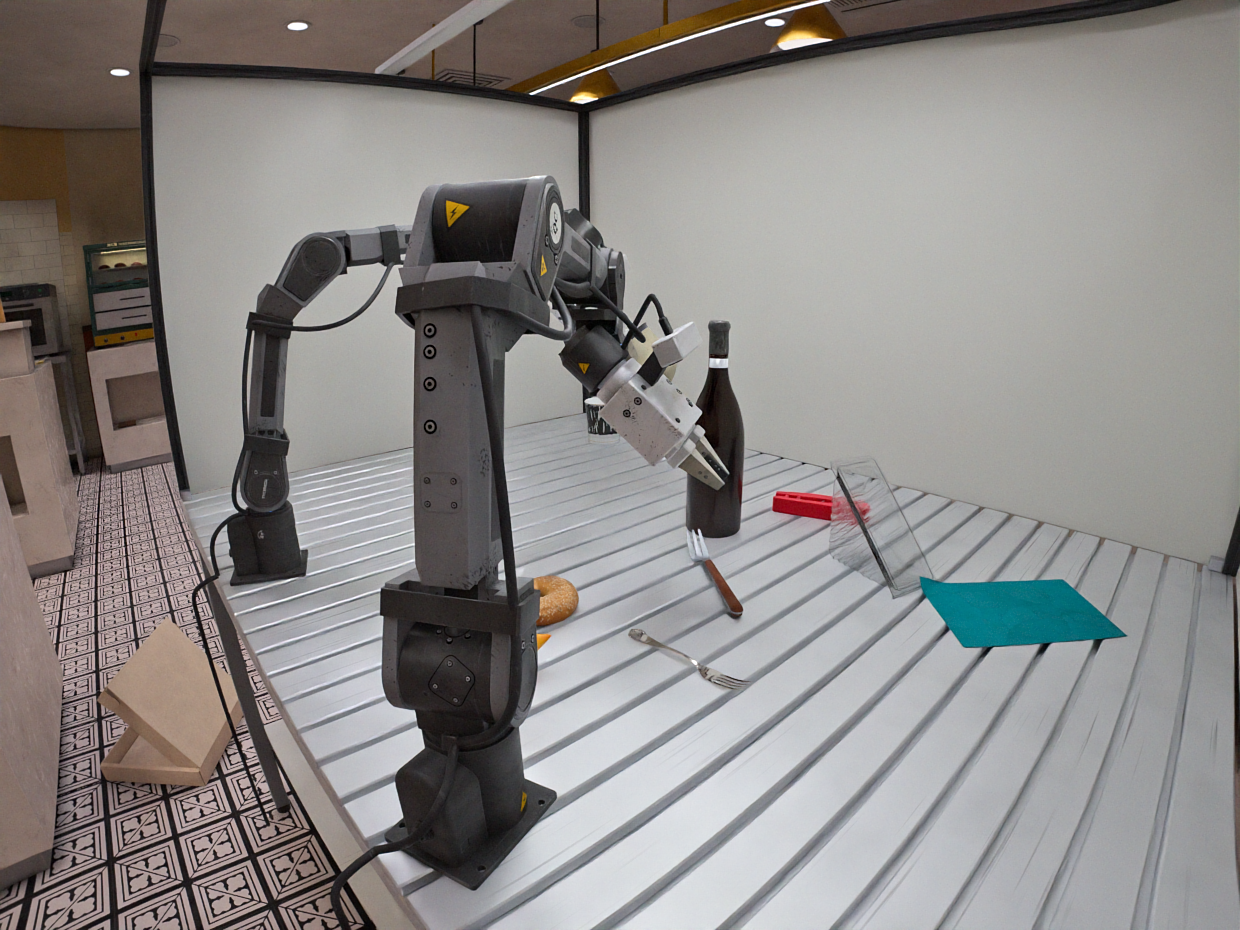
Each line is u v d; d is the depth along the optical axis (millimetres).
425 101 1224
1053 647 595
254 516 749
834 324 1139
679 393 705
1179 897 306
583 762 478
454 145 1294
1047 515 918
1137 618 630
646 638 649
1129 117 700
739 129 1188
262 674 594
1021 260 870
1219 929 287
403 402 1355
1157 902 305
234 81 962
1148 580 715
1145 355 763
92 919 936
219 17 2417
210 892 1036
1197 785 386
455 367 351
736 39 3300
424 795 358
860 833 397
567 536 912
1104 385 817
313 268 703
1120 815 373
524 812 419
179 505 3230
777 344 1240
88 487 3529
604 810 430
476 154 1334
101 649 1831
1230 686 491
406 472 1210
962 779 450
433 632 380
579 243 536
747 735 506
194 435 1071
